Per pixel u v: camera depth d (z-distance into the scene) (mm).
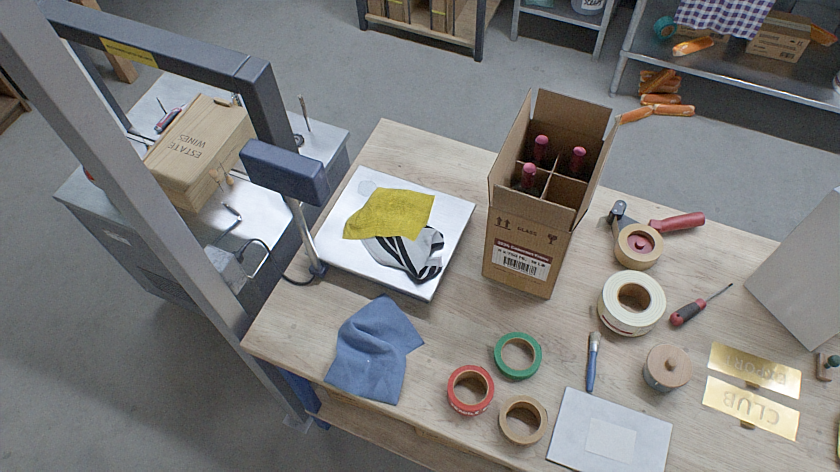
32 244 2650
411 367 1405
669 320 1445
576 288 1498
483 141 2874
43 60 752
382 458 2125
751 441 1291
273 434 2181
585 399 1344
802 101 2570
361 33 3309
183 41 1432
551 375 1384
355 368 1389
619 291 1450
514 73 3108
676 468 1268
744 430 1304
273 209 1777
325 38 3298
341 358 1377
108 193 996
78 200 1818
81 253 2616
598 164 1256
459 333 1445
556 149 1427
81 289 2522
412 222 1535
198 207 1769
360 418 1963
